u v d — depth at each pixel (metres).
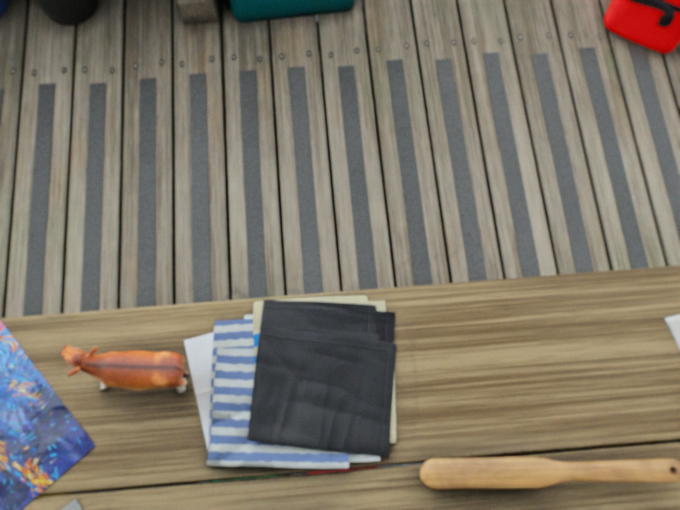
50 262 1.659
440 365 0.729
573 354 0.733
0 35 1.873
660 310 0.750
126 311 0.746
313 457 0.683
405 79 1.835
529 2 1.920
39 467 0.691
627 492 0.688
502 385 0.722
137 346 0.733
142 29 1.882
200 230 1.686
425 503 0.683
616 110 1.807
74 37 1.876
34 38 1.871
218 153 1.758
